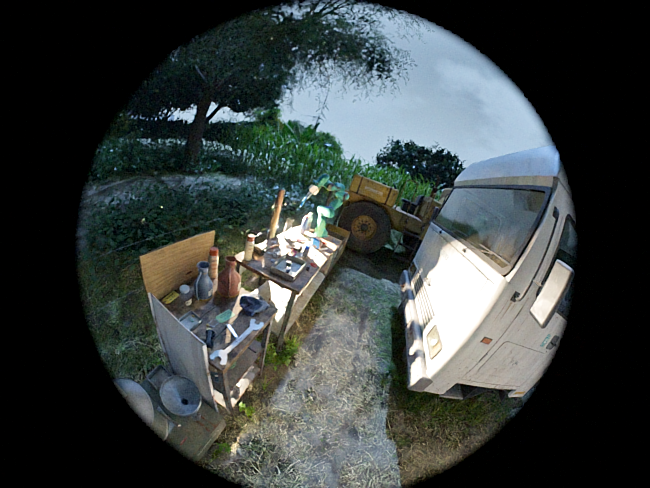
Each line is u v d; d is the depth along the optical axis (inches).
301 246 75.71
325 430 42.52
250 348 45.62
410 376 50.51
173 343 28.35
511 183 41.28
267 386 52.19
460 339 39.99
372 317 106.92
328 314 98.55
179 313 30.62
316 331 84.67
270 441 34.45
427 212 165.53
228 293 38.30
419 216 190.34
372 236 186.75
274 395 49.92
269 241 76.06
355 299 119.30
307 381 59.11
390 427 46.15
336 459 33.05
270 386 52.59
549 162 21.98
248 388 48.84
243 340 32.29
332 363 70.09
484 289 38.58
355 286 134.31
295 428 40.94
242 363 41.04
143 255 24.50
